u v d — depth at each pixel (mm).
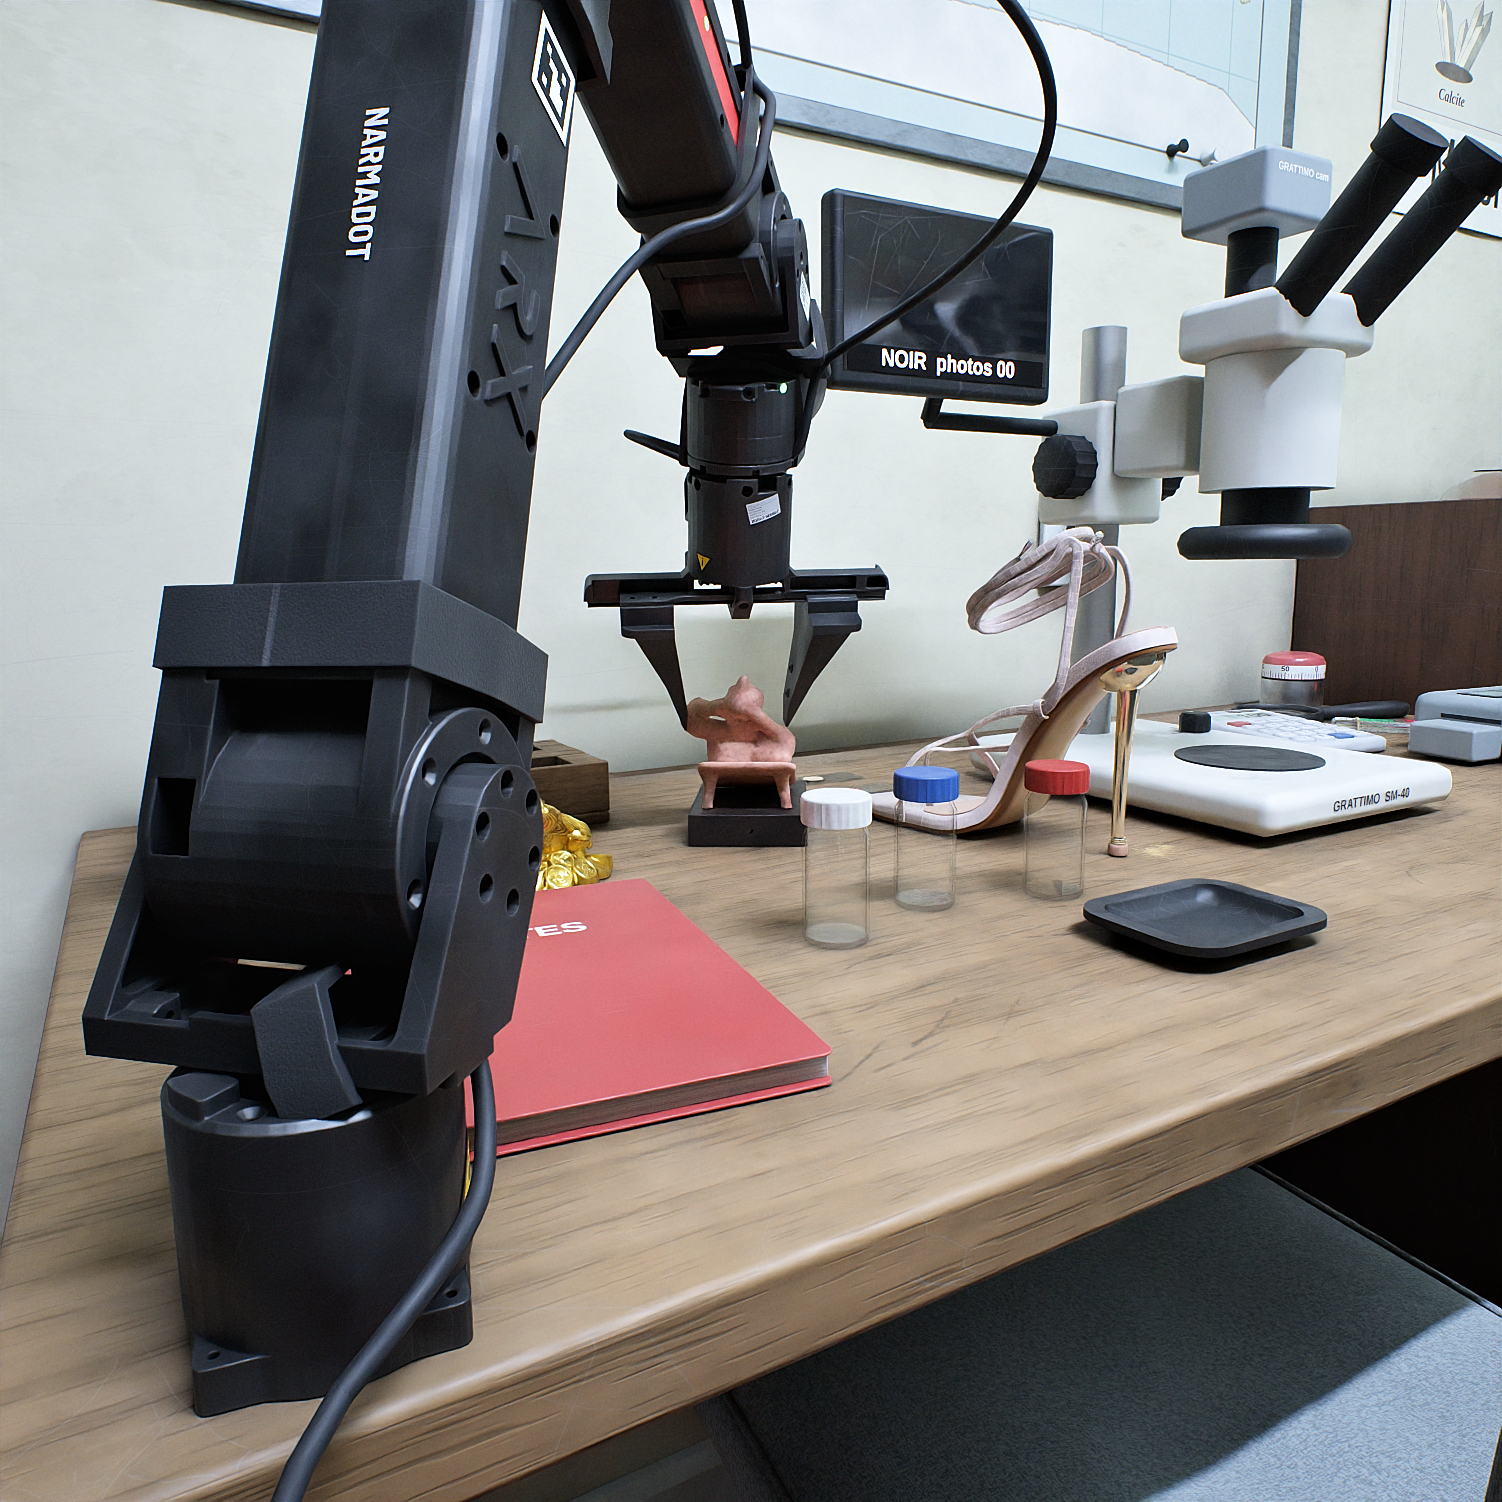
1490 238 1366
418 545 231
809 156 883
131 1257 262
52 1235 271
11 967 685
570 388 812
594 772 688
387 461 235
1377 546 1178
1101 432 764
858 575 615
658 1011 374
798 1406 574
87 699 686
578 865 561
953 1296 647
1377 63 1214
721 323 536
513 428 264
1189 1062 358
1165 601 1162
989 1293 650
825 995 416
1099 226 1046
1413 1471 528
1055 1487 510
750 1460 555
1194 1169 332
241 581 239
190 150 674
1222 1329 636
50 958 695
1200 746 761
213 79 674
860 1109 329
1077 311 1047
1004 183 983
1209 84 1080
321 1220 212
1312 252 606
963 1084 344
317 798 219
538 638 826
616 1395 239
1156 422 730
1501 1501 218
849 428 937
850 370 663
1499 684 1084
